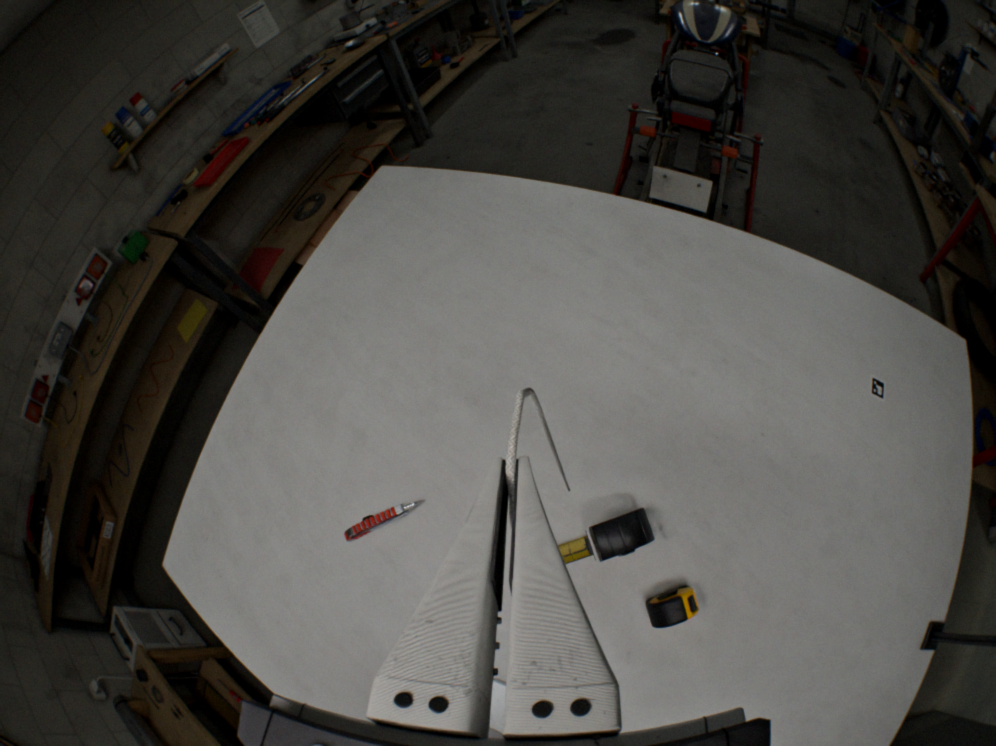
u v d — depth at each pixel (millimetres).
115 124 976
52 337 935
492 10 2439
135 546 1654
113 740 412
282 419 778
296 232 2044
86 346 1149
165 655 917
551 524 600
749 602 476
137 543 1672
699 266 734
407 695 69
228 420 810
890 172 1724
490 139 2377
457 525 627
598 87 2486
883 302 608
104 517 1167
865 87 2234
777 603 460
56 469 899
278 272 1931
